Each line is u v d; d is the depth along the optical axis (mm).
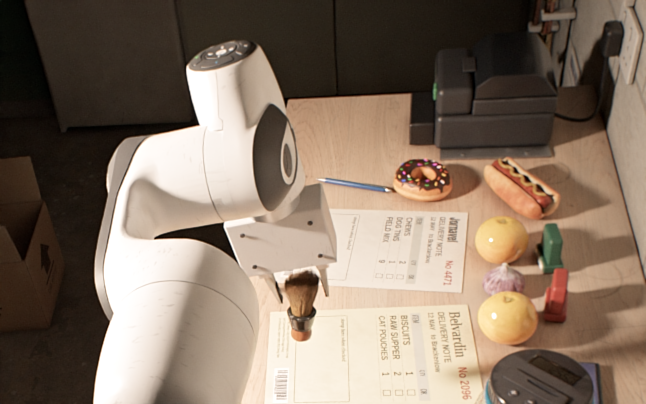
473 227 1414
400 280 1349
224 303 598
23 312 2524
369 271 1377
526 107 1487
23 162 2529
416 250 1395
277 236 974
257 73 812
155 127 3345
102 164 3210
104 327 2529
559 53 2089
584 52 1780
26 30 3290
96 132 3397
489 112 1508
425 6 2767
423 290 1323
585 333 1204
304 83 3048
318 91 3058
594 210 1393
